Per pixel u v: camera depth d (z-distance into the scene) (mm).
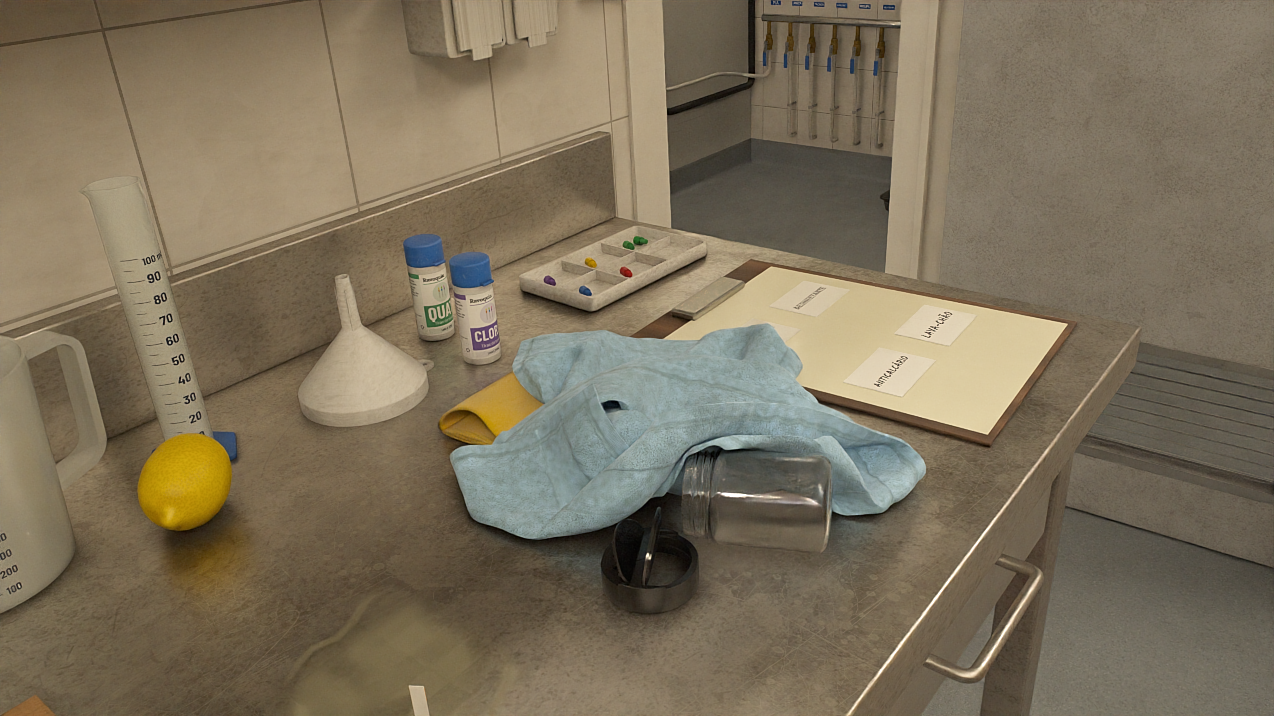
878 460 650
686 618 538
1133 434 2348
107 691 510
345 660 522
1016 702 983
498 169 1000
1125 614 1804
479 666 513
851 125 4235
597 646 522
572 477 638
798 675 496
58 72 676
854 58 4110
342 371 749
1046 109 1804
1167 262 1784
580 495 596
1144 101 1704
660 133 1213
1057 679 1672
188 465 614
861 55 4086
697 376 705
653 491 587
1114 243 1826
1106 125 1755
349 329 756
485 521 619
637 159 1190
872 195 4085
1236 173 1664
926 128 2000
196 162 768
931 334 829
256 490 673
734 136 4465
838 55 4149
